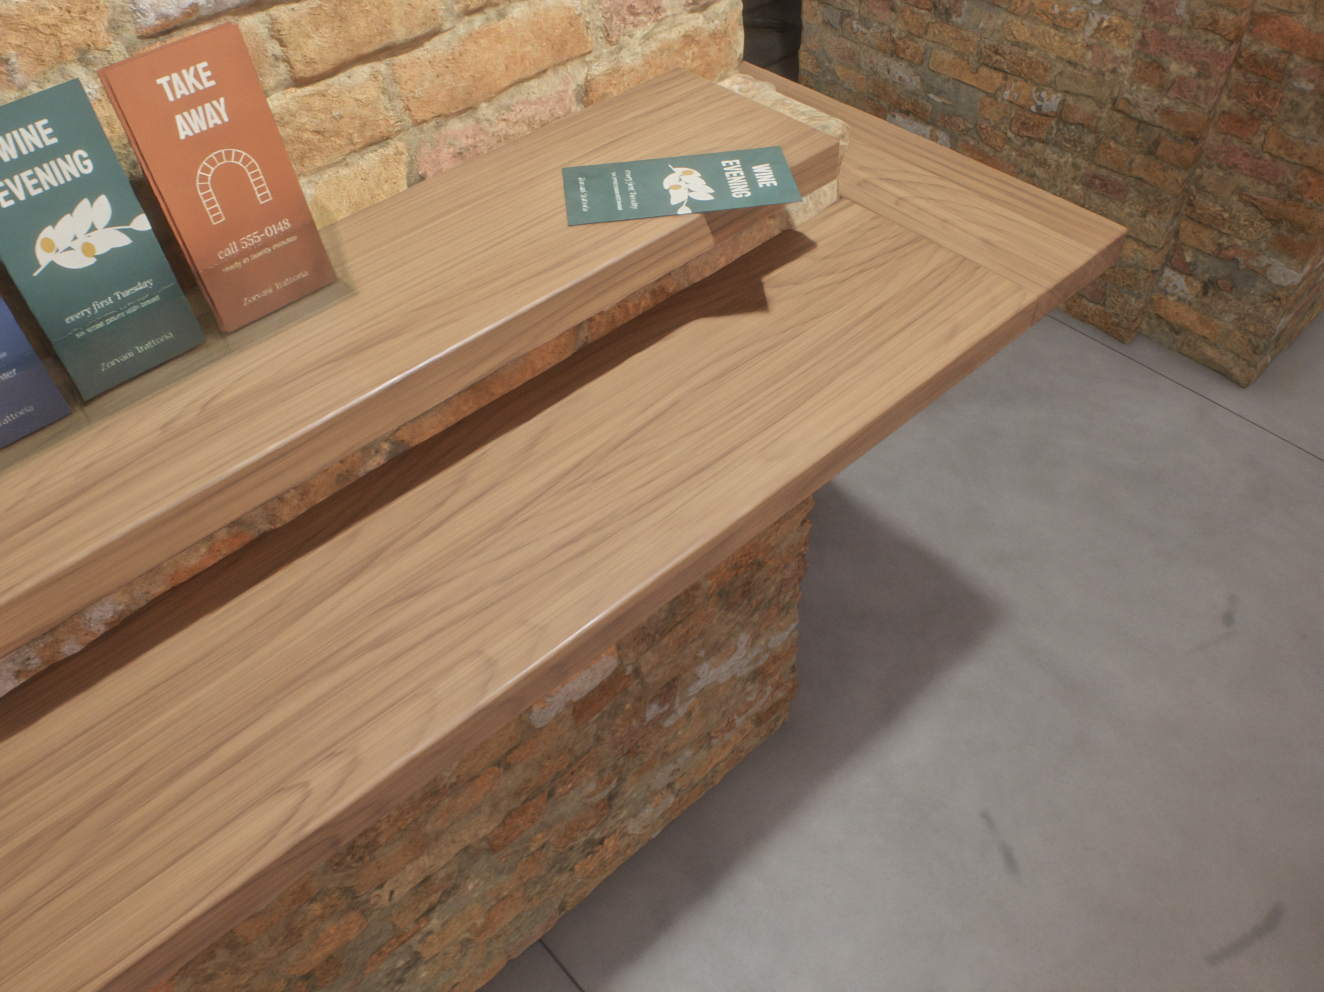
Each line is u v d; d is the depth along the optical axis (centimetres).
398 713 72.9
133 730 72.7
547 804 149.5
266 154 76.8
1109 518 234.8
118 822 67.9
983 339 99.1
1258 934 170.1
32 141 66.3
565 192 93.0
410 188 95.0
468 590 80.2
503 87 96.5
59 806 68.8
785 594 168.9
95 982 60.7
